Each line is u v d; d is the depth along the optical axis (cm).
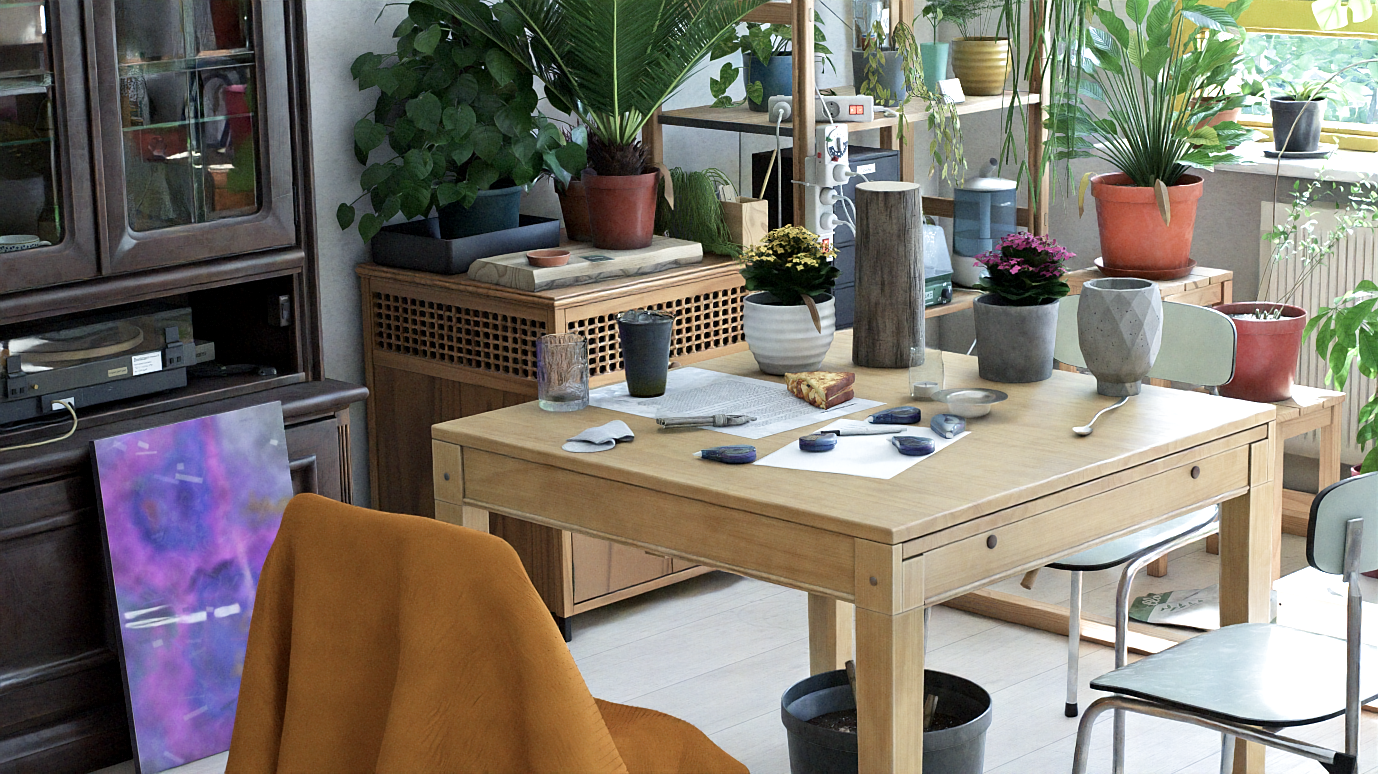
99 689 474.4
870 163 586.3
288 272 502.8
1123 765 431.8
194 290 488.2
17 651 460.8
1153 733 481.8
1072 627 486.0
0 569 456.1
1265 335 553.5
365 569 331.1
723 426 397.0
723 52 595.1
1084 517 371.9
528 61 543.4
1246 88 623.7
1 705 460.2
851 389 412.3
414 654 322.4
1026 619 543.7
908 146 673.1
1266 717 352.2
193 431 476.2
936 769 396.4
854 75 607.7
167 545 472.7
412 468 564.2
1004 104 615.5
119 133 471.0
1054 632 539.2
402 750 322.3
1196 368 455.0
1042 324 420.0
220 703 481.1
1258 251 639.9
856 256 434.4
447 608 322.0
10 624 459.0
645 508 373.0
